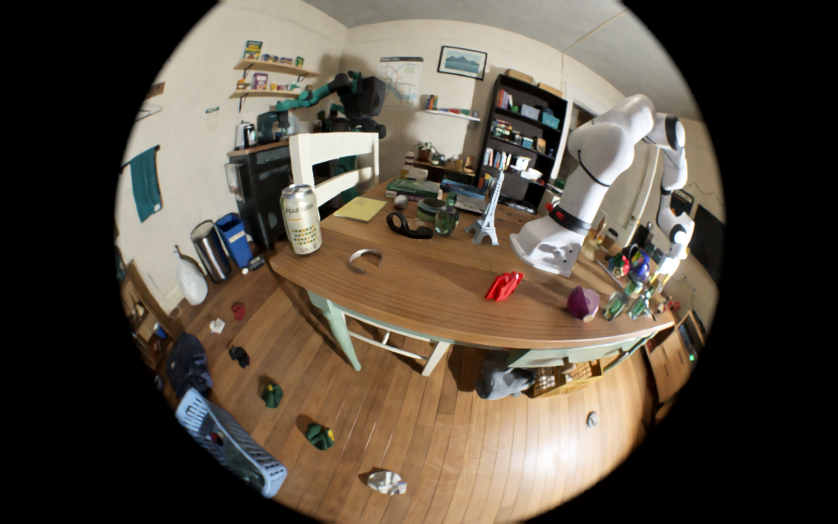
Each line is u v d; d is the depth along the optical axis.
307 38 0.853
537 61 1.105
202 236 0.573
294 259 0.273
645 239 0.882
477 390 0.597
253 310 0.728
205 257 0.613
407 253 0.348
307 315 0.853
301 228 0.252
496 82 1.294
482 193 0.778
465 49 1.267
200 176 0.576
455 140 1.899
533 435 0.336
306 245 0.271
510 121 1.593
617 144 0.158
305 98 0.792
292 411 0.363
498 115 1.596
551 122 1.255
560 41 0.706
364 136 0.551
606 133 0.172
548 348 0.205
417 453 0.331
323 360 0.656
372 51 1.448
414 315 0.229
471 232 0.468
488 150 1.676
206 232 0.610
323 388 0.528
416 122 1.884
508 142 1.531
